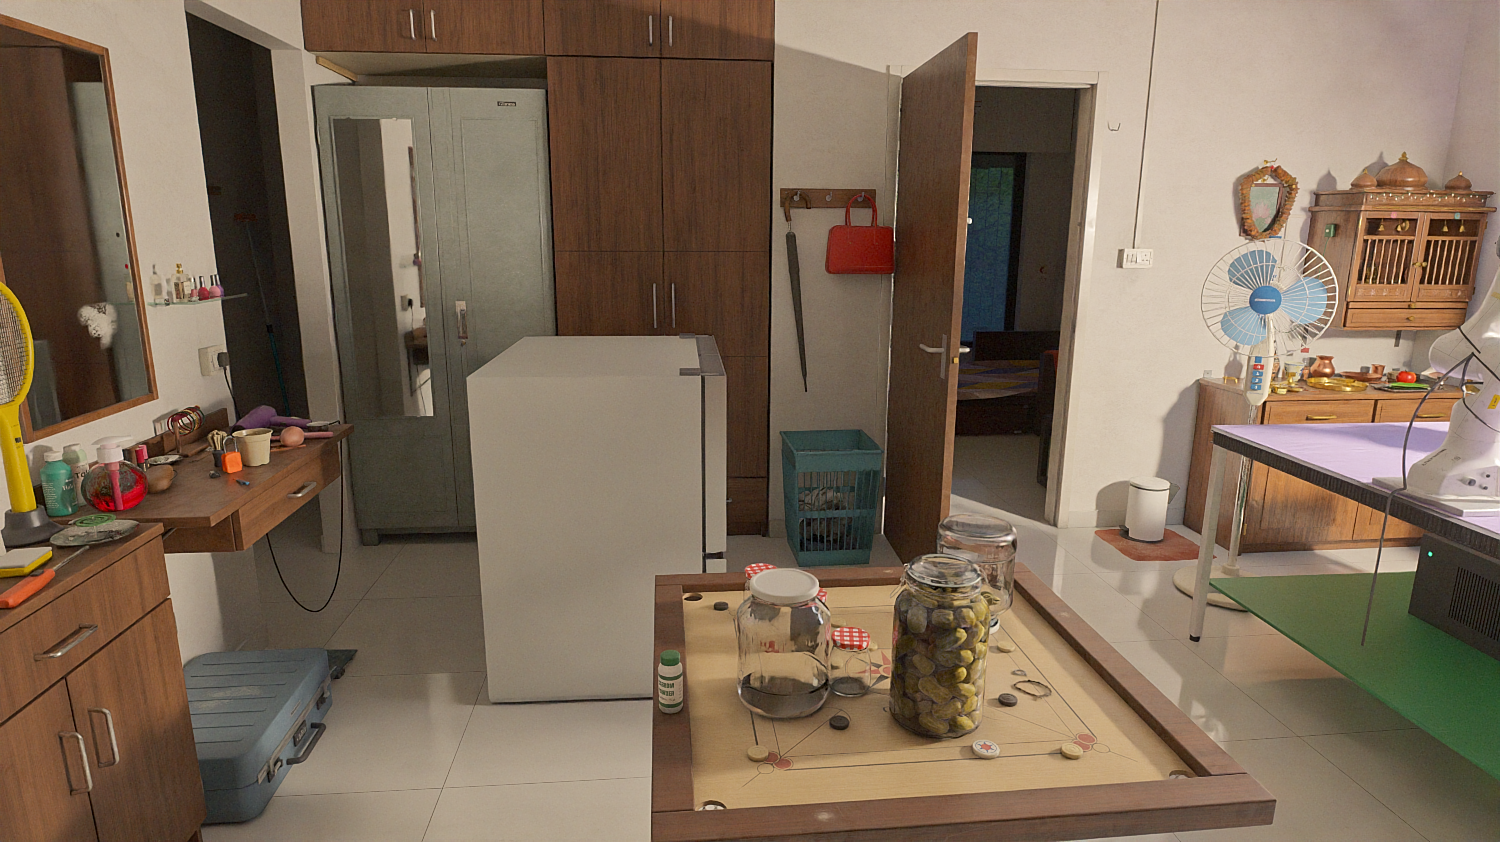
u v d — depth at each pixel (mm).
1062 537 4001
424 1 3324
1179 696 2634
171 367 2390
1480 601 2444
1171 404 4049
